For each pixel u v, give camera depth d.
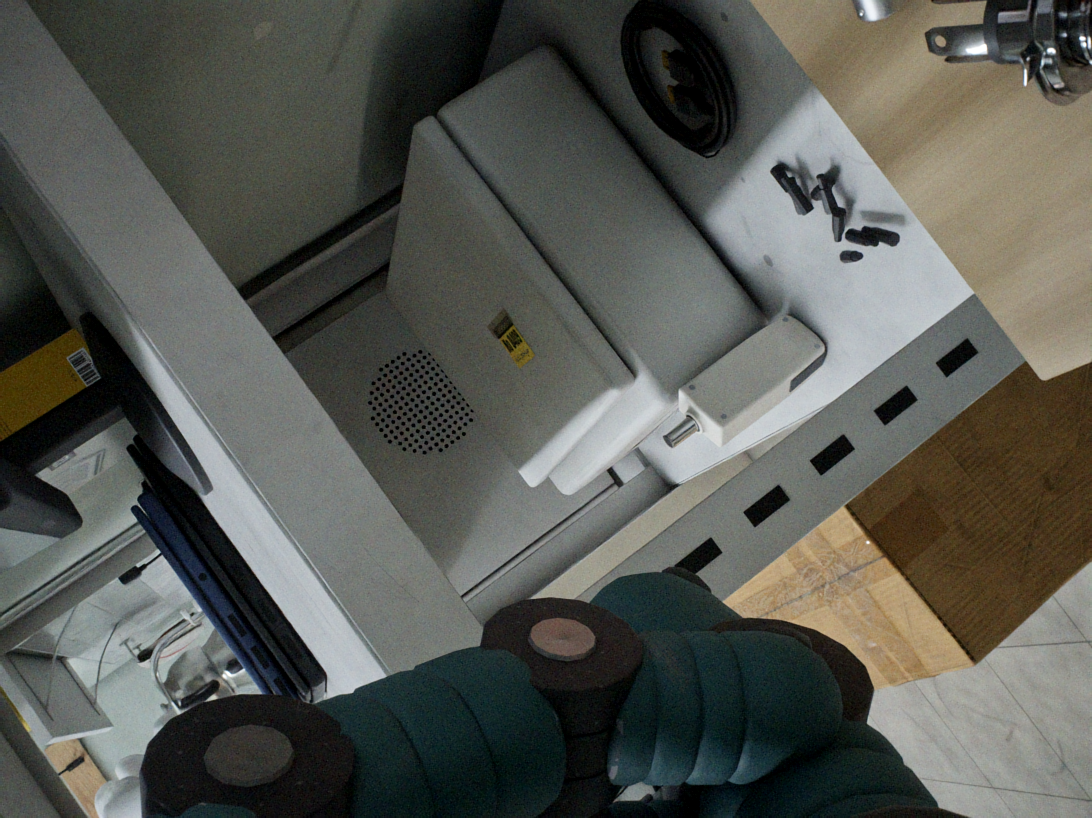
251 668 0.996
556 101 1.046
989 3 0.337
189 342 0.522
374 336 1.587
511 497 1.573
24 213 0.680
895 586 1.243
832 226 0.866
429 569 0.521
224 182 1.114
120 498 1.968
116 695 4.226
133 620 3.314
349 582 0.514
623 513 1.470
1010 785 2.550
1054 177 0.400
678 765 0.128
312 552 0.514
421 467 1.562
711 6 0.859
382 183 1.413
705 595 0.159
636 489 1.478
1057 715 2.224
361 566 0.517
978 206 0.437
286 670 0.984
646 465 1.506
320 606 0.588
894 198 0.819
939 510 1.244
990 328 0.585
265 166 1.143
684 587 0.159
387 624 0.514
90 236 0.523
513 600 1.428
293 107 1.067
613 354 1.007
